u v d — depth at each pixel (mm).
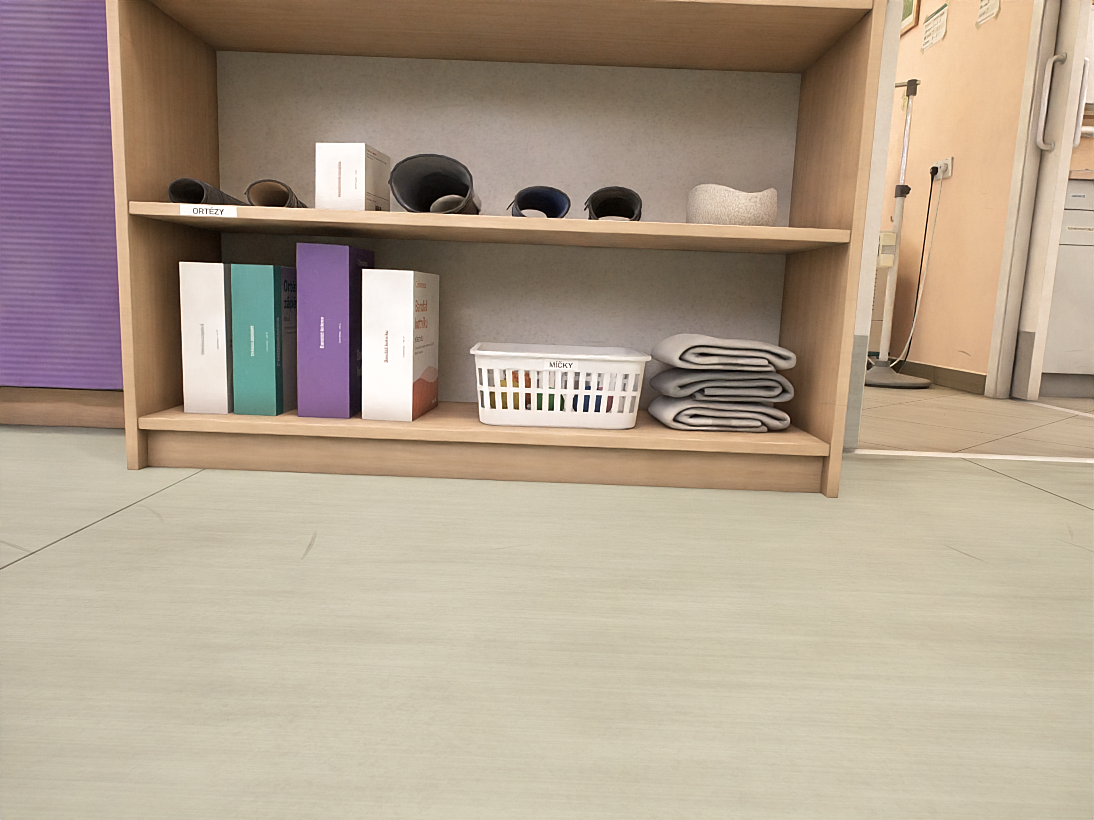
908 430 2000
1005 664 679
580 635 703
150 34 1236
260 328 1285
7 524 954
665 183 1505
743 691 613
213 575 813
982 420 2246
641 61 1434
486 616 737
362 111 1488
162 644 654
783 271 1529
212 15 1279
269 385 1299
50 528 945
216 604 740
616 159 1498
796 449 1244
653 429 1324
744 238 1196
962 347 3115
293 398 1384
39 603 726
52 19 1387
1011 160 2828
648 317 1545
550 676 625
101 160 1424
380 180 1338
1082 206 2823
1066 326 2890
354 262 1308
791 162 1497
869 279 1600
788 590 836
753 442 1243
